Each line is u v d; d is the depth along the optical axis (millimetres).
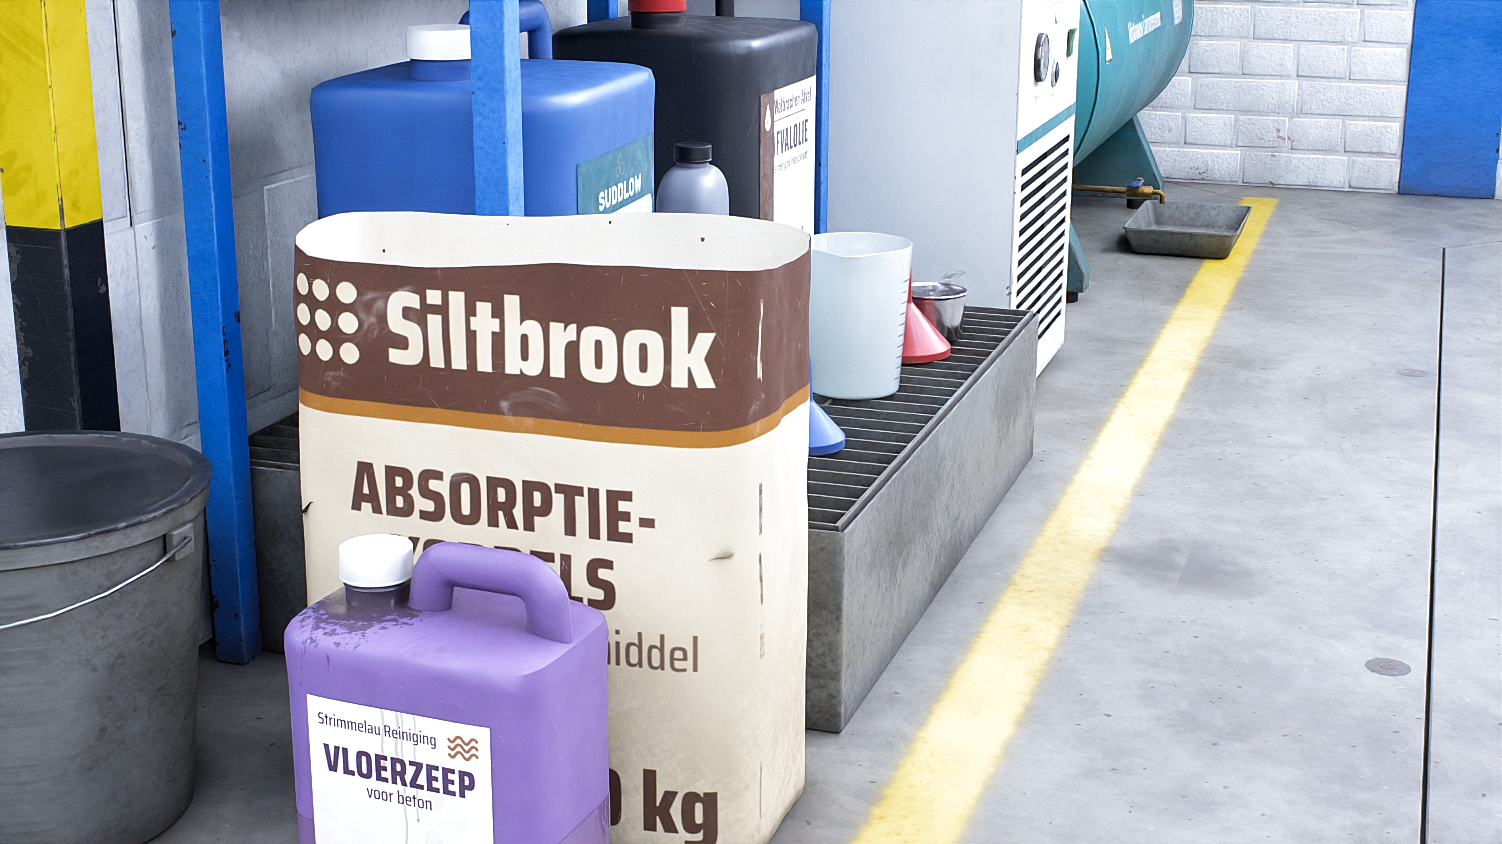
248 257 1871
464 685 1250
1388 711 1727
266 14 1861
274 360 1932
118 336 1692
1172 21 3785
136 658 1433
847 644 1671
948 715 1715
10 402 1667
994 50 2418
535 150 1664
